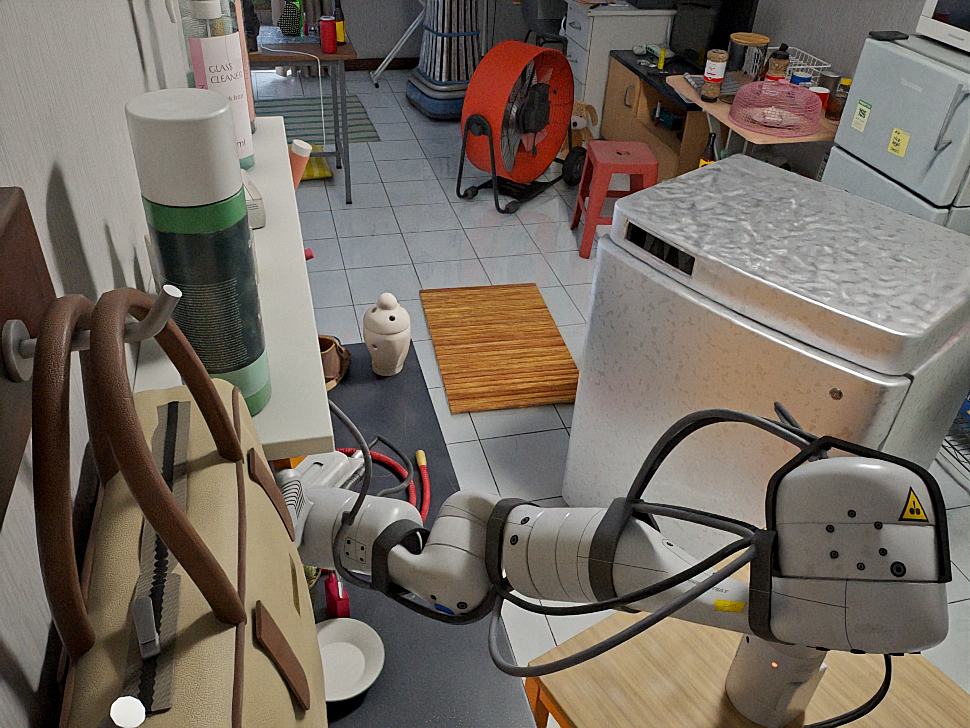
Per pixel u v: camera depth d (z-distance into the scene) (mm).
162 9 1141
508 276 3492
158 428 467
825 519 445
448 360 2923
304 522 719
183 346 408
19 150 419
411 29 5788
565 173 4219
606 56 4623
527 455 2559
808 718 1000
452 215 3959
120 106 724
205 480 436
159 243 522
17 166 412
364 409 1309
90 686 337
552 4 5417
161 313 330
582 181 3708
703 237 1712
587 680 1028
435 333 3062
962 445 2705
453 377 2841
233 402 493
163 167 487
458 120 5085
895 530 433
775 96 3209
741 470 1756
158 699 327
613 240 1867
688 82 3484
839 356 1523
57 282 461
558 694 1010
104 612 368
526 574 593
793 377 1572
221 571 349
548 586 584
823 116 3188
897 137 2331
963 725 1002
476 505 660
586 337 2022
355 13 5630
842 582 434
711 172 2012
